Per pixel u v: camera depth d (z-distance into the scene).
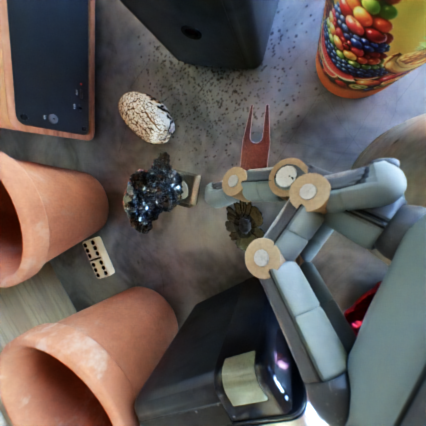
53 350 0.143
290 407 0.098
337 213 0.069
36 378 0.199
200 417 0.114
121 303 0.213
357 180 0.061
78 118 0.211
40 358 0.199
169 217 0.229
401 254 0.053
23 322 0.257
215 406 0.109
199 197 0.214
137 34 0.201
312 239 0.085
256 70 0.175
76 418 0.204
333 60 0.122
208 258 0.224
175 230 0.230
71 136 0.206
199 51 0.157
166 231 0.234
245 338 0.125
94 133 0.239
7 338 0.240
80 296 0.301
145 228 0.153
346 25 0.090
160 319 0.222
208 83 0.189
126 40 0.206
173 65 0.196
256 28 0.127
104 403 0.135
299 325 0.062
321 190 0.066
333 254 0.185
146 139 0.198
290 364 0.119
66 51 0.188
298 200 0.071
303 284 0.068
